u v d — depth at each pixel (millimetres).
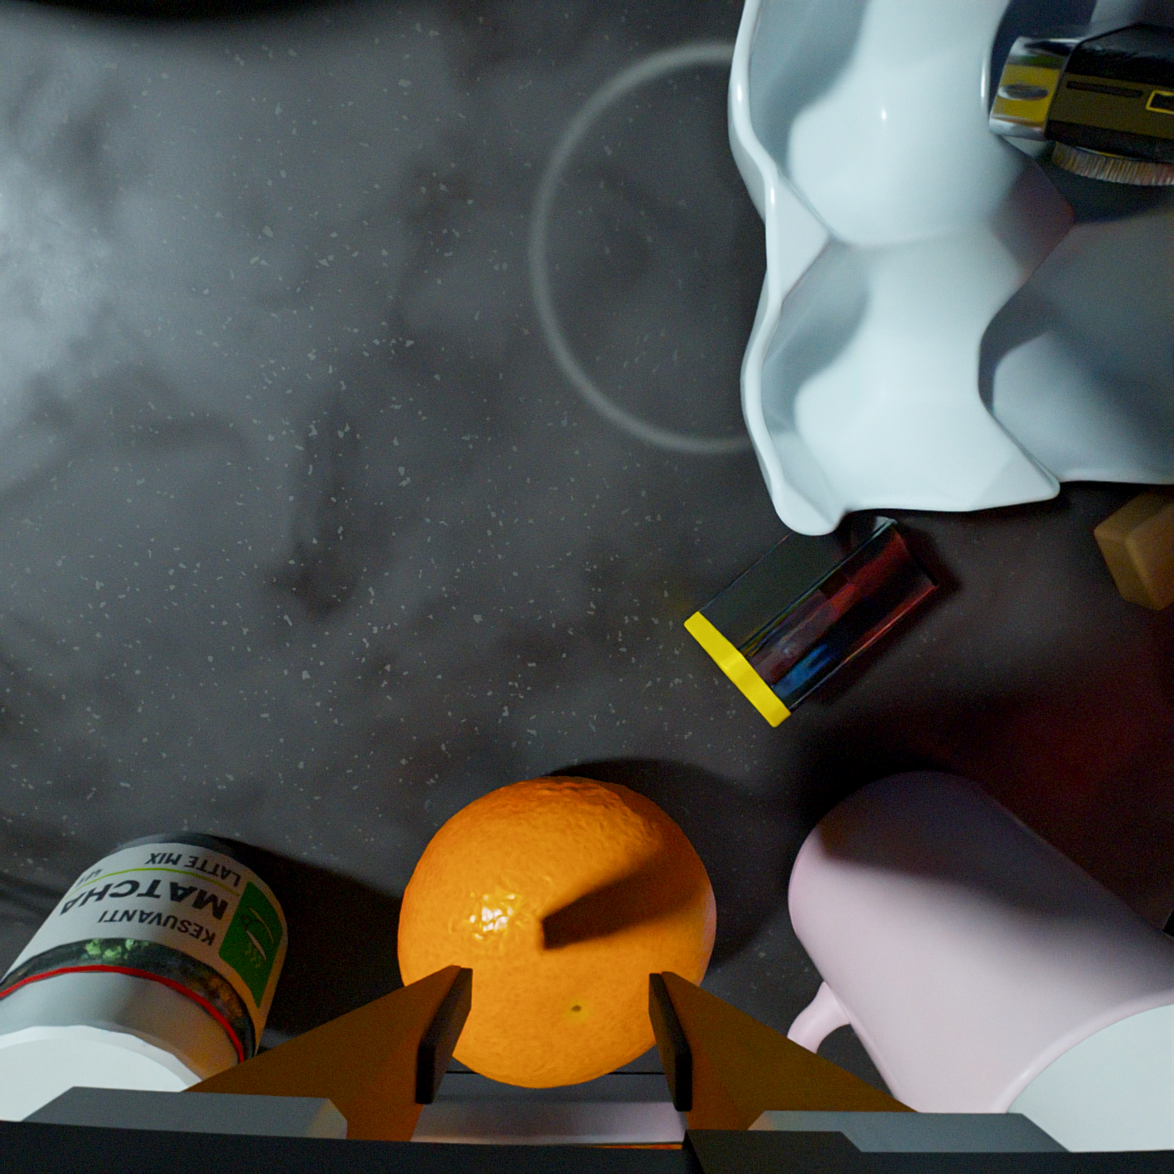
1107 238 143
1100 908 143
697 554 171
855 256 137
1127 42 116
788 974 212
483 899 137
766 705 152
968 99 133
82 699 158
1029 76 118
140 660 158
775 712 152
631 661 176
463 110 138
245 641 160
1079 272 152
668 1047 89
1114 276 149
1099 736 205
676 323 156
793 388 159
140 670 159
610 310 153
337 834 177
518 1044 139
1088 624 194
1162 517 170
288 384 147
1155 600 177
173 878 154
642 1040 147
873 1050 158
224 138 134
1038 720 200
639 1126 196
